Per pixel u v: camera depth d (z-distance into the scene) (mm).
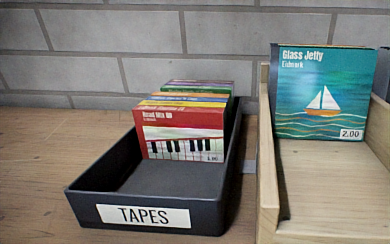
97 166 235
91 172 226
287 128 347
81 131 393
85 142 360
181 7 383
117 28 405
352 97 329
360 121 338
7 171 293
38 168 299
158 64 433
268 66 367
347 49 312
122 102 475
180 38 408
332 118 339
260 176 169
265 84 379
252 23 389
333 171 283
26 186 269
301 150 325
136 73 443
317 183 263
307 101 334
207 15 387
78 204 201
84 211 205
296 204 234
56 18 402
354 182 265
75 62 439
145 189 260
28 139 366
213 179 278
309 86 328
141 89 459
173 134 291
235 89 448
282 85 330
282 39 399
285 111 340
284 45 334
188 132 288
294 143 342
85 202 199
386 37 388
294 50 316
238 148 351
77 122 424
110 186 258
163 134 292
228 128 341
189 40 408
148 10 388
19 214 232
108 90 464
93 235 212
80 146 349
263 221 148
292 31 392
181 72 438
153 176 281
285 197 242
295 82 328
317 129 345
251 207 246
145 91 461
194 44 411
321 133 346
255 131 402
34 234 211
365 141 347
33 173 290
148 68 437
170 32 403
